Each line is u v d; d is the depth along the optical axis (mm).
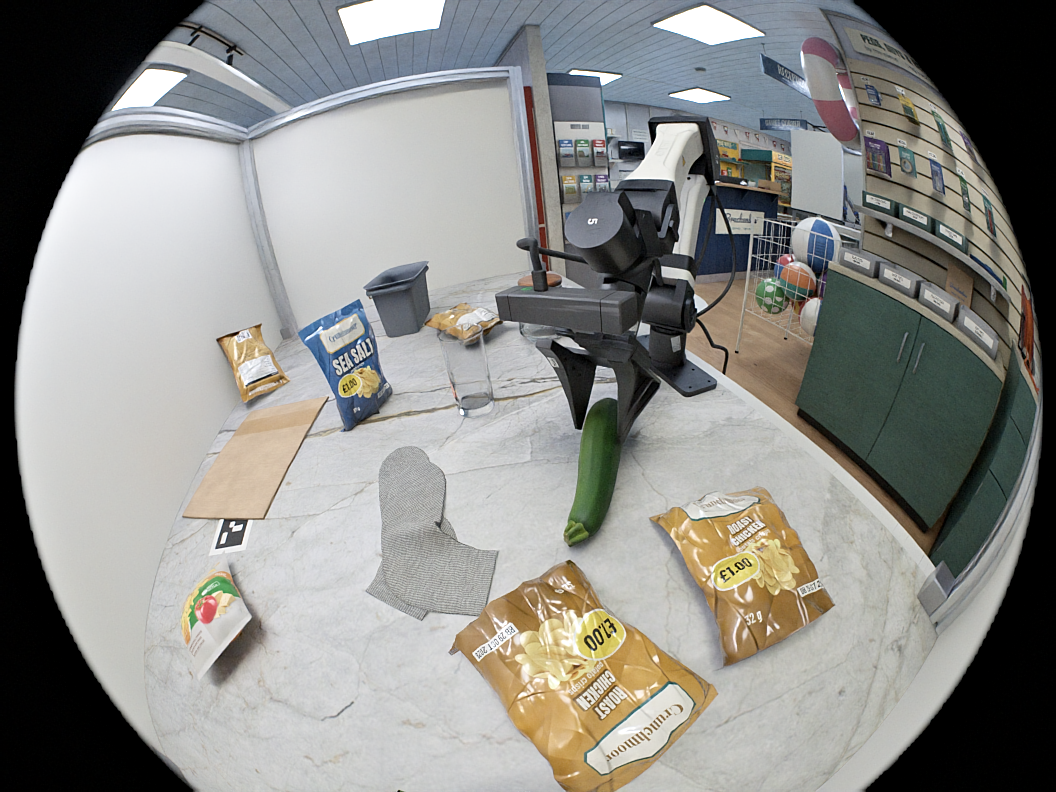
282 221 846
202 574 277
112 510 203
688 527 277
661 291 476
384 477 414
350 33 1050
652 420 458
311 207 862
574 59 2217
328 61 1348
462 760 157
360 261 1011
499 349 685
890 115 474
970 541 334
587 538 322
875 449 948
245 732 131
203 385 520
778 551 224
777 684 164
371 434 497
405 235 1018
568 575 248
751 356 1943
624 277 329
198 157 430
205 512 362
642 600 260
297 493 401
